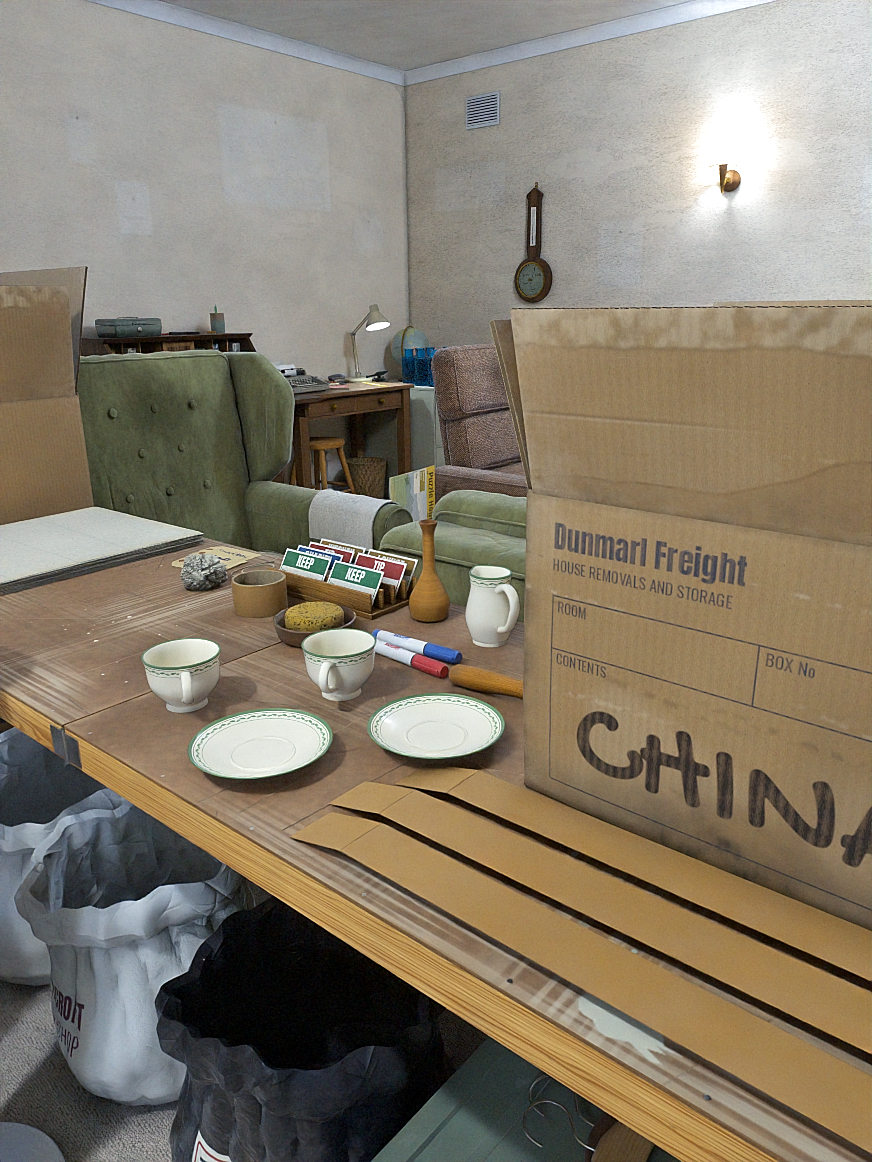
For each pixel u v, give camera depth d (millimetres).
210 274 4367
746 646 597
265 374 2572
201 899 1227
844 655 553
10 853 1422
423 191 5232
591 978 535
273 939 1223
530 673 735
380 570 1272
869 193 3708
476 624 1084
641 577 639
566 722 722
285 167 4592
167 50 3967
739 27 3878
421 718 894
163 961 1228
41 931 1221
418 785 770
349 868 669
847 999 516
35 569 1376
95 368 2308
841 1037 490
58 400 1782
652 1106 488
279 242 4656
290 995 1284
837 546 540
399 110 5142
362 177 5020
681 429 573
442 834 683
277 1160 961
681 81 4098
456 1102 973
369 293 5241
